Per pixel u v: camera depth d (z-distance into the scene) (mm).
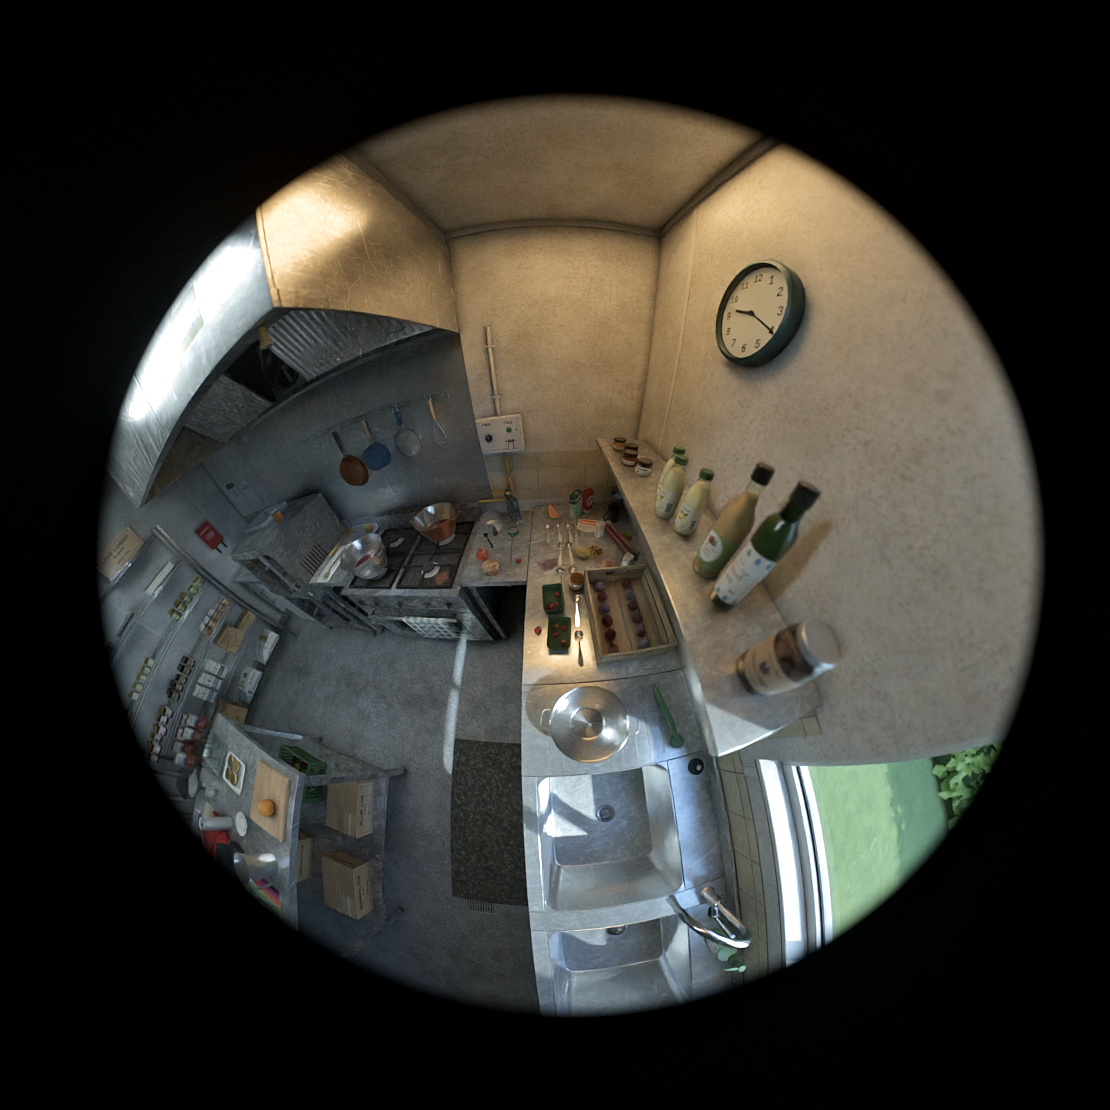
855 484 190
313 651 1397
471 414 989
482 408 977
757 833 215
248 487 859
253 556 688
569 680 744
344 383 683
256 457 737
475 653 1628
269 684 1009
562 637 862
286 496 1061
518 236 371
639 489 681
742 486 466
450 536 1277
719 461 540
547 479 1346
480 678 1489
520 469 1277
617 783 641
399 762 958
